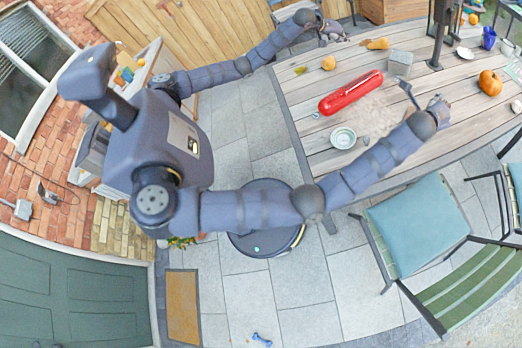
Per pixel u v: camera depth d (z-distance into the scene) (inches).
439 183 26.90
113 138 17.42
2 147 25.08
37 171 35.96
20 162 30.82
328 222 33.05
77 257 42.46
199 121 92.37
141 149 15.27
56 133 44.48
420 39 29.60
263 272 51.53
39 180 36.02
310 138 30.49
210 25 82.84
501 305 17.64
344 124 29.10
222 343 45.23
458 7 17.62
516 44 34.38
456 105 21.94
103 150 17.32
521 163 17.92
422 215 25.84
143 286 60.68
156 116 17.83
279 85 38.61
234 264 55.76
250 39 93.04
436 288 17.11
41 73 65.47
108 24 66.98
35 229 30.83
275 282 49.02
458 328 22.70
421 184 28.45
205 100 98.48
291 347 38.94
